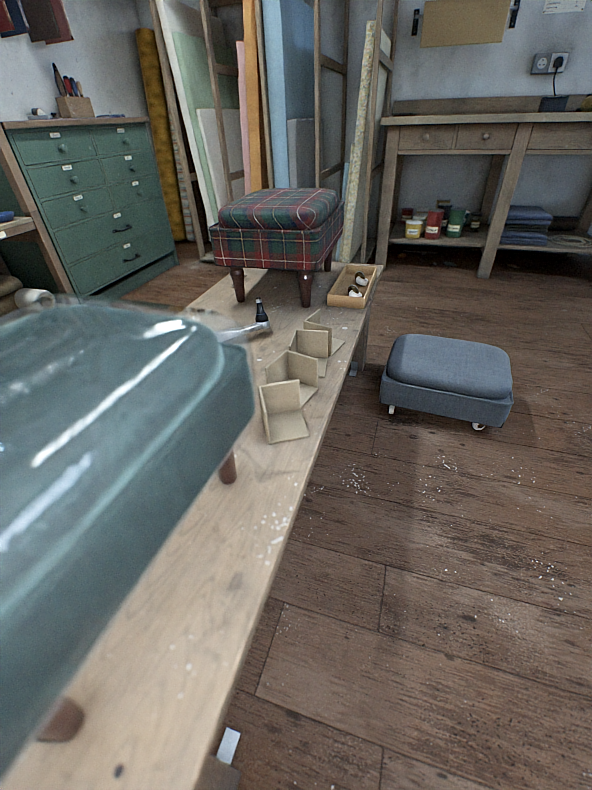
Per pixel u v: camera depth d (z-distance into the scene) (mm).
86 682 352
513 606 764
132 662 364
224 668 358
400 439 1175
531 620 741
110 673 357
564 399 1303
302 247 889
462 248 2774
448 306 1957
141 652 371
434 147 1931
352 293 1031
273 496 522
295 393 639
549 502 965
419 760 585
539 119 1709
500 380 1079
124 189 2089
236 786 557
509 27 1994
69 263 1837
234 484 542
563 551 855
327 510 974
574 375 1416
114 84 2398
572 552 852
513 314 1855
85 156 1812
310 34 2143
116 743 315
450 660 694
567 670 670
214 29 2270
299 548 891
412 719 626
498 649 704
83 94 2199
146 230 2316
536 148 1803
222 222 922
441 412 1161
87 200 1868
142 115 2679
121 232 2122
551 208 2456
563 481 1017
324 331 761
